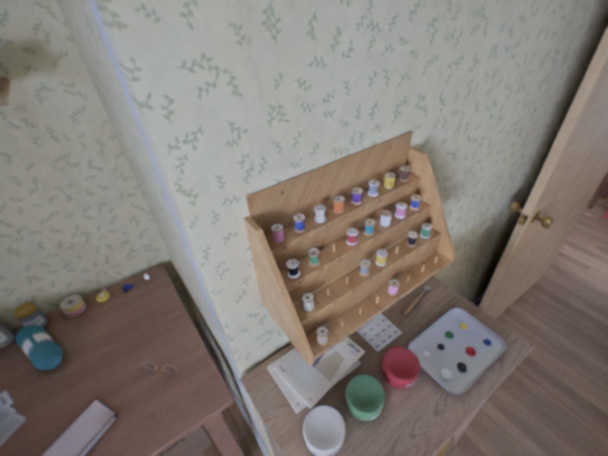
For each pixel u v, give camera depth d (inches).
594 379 67.71
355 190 28.77
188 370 41.51
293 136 23.35
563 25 38.29
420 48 26.43
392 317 38.98
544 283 87.76
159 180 23.50
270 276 24.75
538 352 72.76
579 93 39.95
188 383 40.21
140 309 49.34
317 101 23.06
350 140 26.96
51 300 49.59
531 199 49.79
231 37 17.65
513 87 38.64
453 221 48.04
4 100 28.62
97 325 47.42
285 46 19.68
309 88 22.14
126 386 40.25
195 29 16.47
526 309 81.63
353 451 28.51
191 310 67.72
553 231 67.39
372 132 28.05
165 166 19.03
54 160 41.04
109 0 14.04
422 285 42.58
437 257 32.77
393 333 37.28
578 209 71.51
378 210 30.84
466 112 35.29
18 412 38.38
